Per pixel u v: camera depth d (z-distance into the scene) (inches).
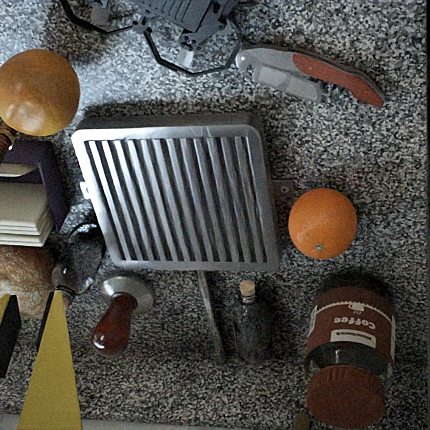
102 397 35.86
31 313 33.67
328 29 25.56
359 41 25.63
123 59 27.70
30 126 26.22
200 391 35.24
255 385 35.01
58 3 26.78
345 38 25.65
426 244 30.45
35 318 34.94
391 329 30.48
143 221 31.06
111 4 26.44
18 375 37.64
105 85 28.52
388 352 29.51
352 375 28.27
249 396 34.62
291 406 33.88
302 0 25.10
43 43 27.89
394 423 32.47
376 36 25.41
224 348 35.77
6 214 30.60
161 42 26.99
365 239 30.81
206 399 34.86
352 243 31.06
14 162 29.83
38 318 34.84
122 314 33.44
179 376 36.06
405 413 32.74
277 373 35.31
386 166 28.49
